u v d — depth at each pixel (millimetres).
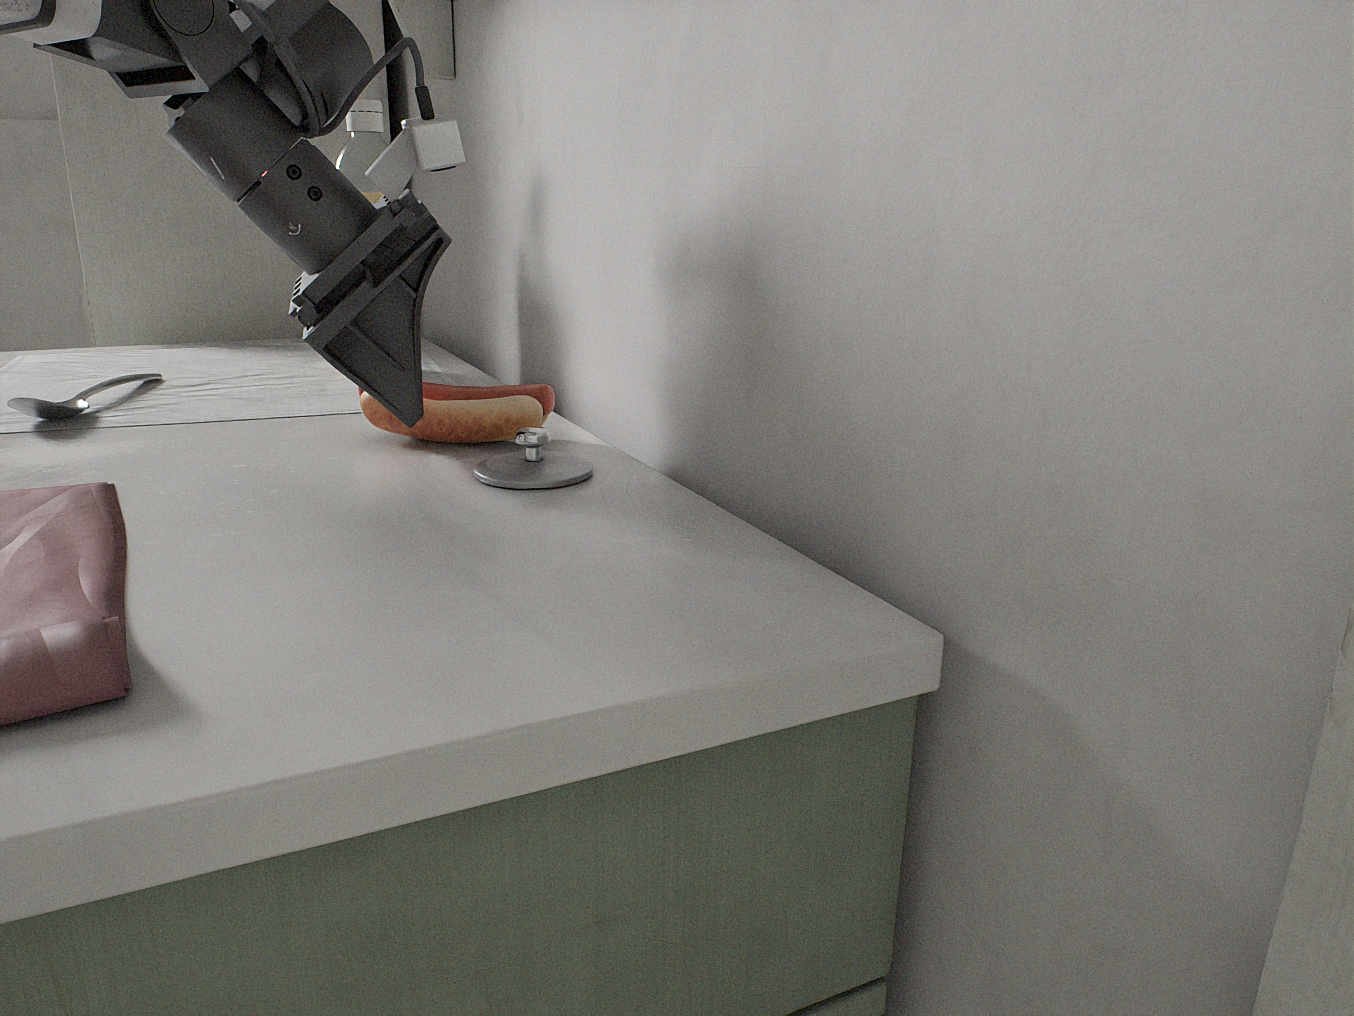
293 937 293
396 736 289
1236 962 291
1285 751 269
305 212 552
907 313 391
